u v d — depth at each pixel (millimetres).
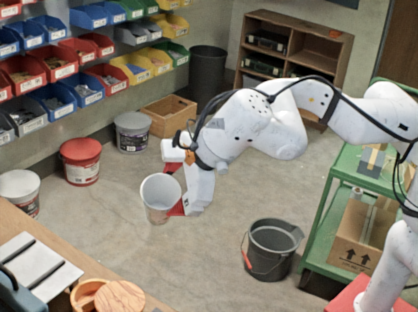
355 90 4086
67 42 2674
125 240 2587
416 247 975
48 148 2928
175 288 2318
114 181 3070
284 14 4141
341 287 2433
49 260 1095
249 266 2395
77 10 2635
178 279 2376
